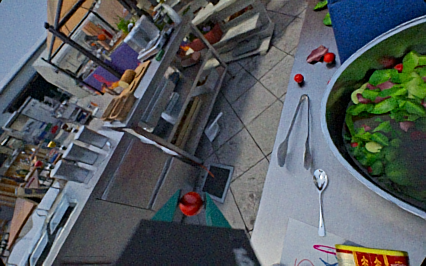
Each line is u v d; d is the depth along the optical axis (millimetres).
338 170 401
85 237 1065
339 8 366
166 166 1482
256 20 1817
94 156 1296
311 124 491
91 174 1212
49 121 13483
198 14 2027
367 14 361
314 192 411
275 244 411
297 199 426
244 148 1603
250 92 1901
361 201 353
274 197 462
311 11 706
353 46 427
